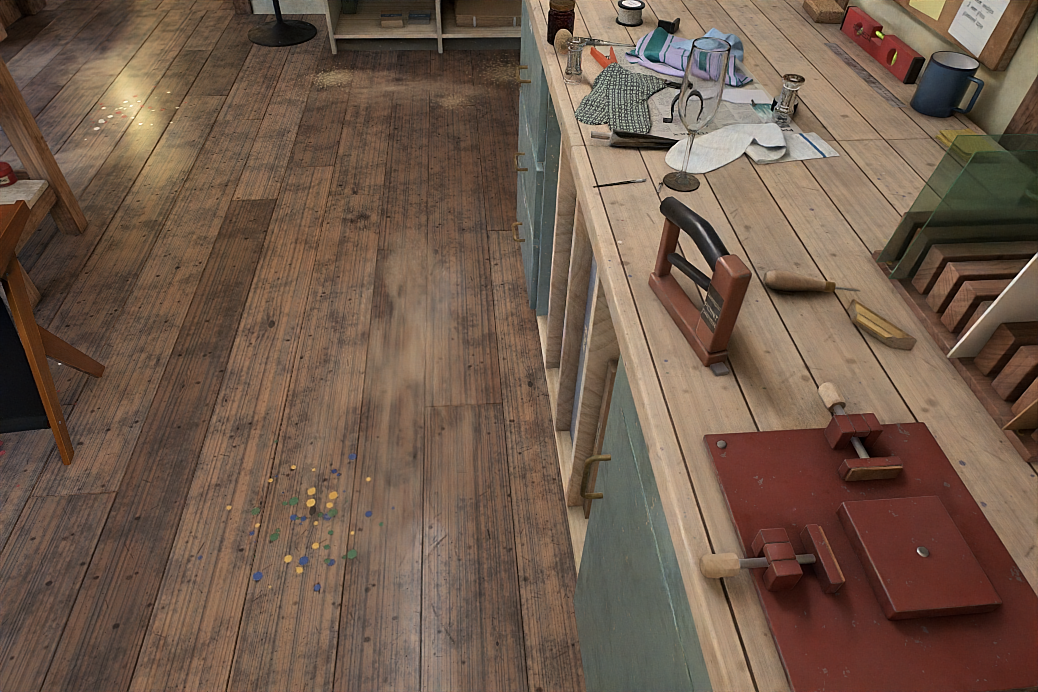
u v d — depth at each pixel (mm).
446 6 3872
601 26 1535
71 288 2201
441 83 3372
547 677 1380
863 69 1398
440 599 1491
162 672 1367
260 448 1766
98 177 2672
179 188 2632
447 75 3441
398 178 2727
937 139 1190
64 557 1537
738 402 741
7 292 1543
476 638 1433
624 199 1025
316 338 2062
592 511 1114
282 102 3178
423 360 2008
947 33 1303
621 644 921
